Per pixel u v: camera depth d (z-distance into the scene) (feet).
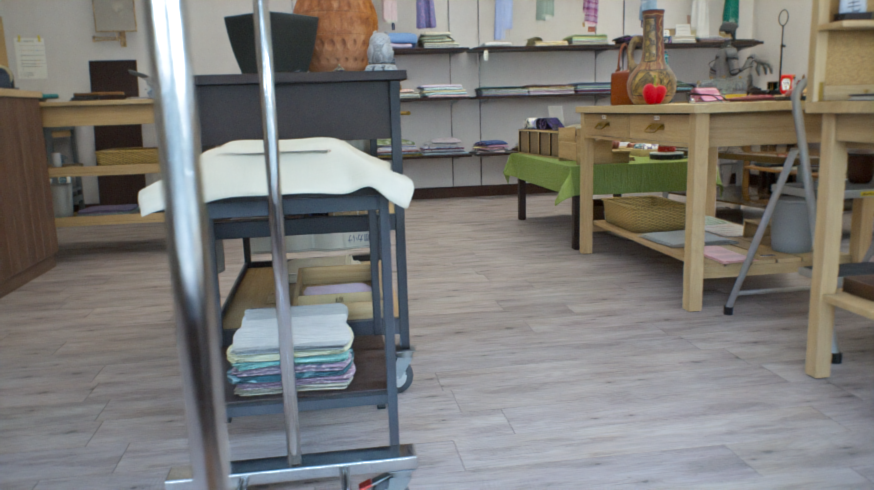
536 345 7.693
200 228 1.493
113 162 13.202
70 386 6.941
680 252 9.420
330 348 4.844
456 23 19.658
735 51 17.710
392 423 4.859
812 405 5.982
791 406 5.976
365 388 4.893
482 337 8.017
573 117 20.624
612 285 10.111
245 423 5.985
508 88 19.195
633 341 7.722
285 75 5.780
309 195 4.444
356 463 4.381
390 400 4.826
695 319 8.425
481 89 19.065
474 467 5.134
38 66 18.328
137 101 12.793
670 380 6.614
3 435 5.904
